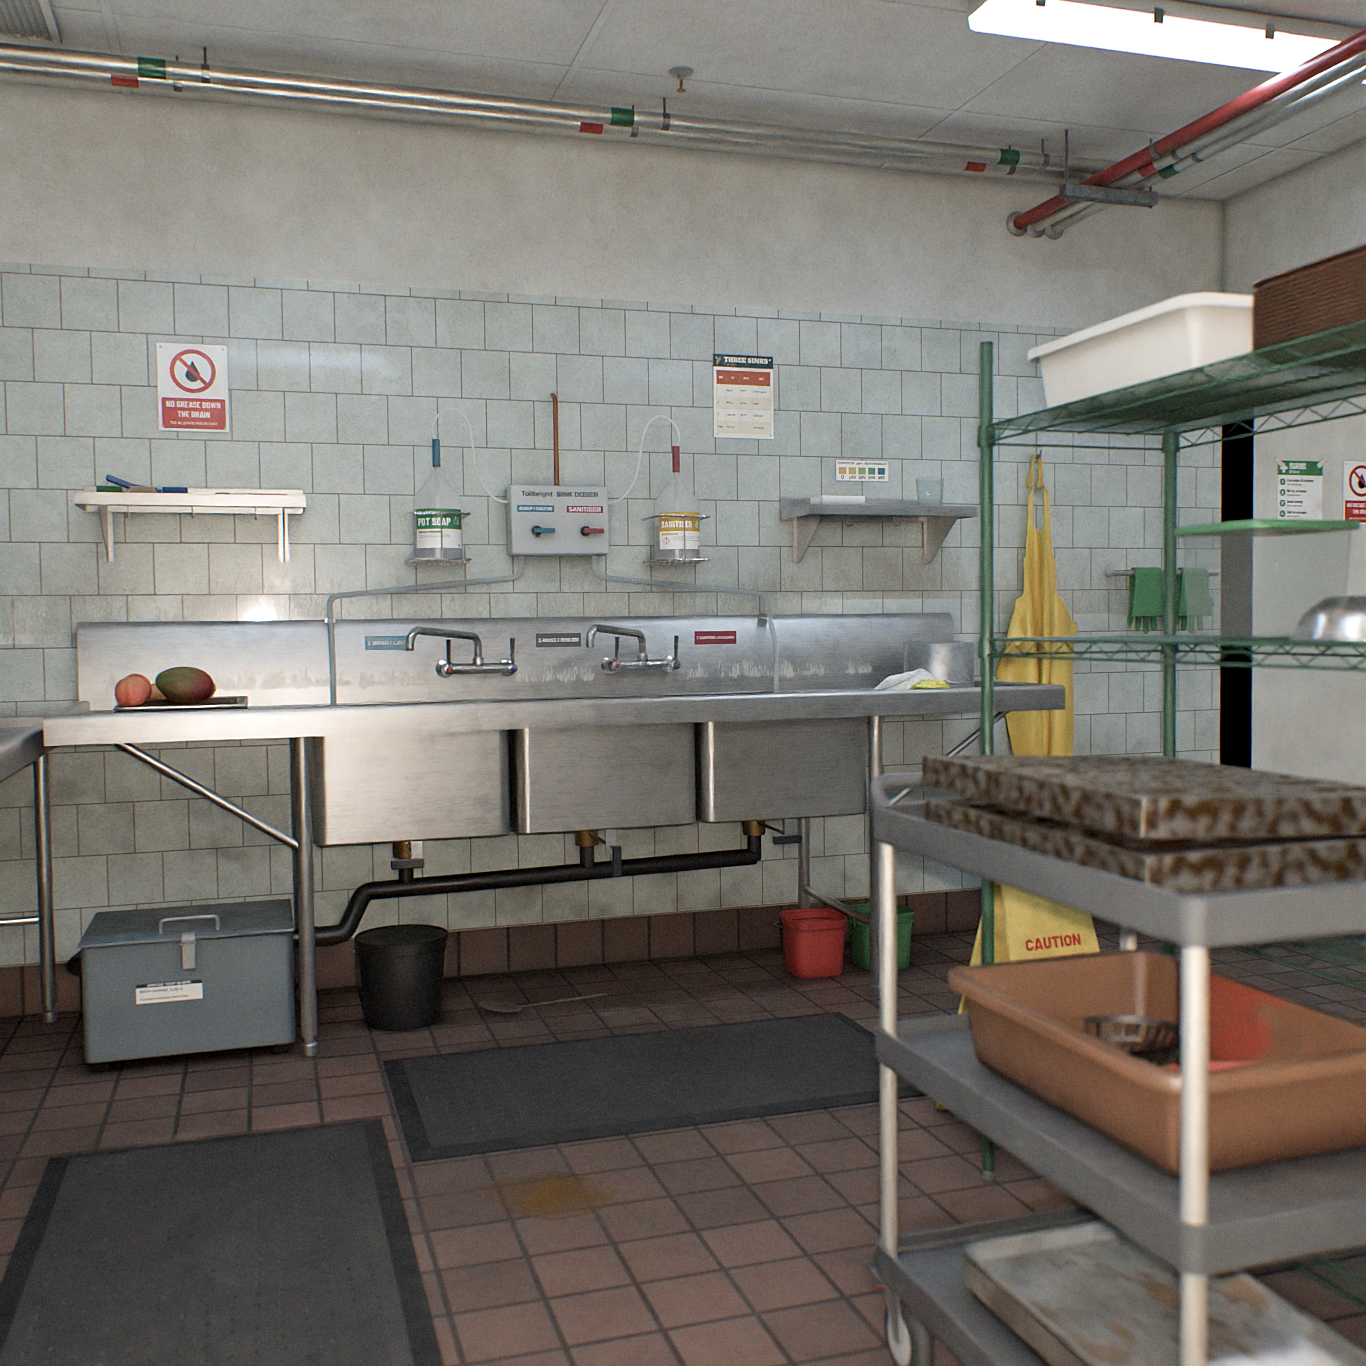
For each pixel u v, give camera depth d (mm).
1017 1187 2697
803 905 4602
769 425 4607
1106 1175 1466
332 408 4174
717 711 3821
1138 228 5020
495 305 4313
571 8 3446
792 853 4698
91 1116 3153
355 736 3573
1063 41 3462
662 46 3680
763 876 4669
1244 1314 1761
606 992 4157
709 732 3876
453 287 4271
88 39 3592
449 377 4278
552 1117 3081
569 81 3904
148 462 4021
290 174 4110
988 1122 1703
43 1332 2166
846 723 4001
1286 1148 1542
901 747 4809
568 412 4398
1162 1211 1376
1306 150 4568
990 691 2684
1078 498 4988
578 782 3762
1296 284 1969
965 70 3866
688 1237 2496
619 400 4448
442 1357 2098
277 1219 2568
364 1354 2089
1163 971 1964
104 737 3339
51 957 3906
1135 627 5016
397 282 4218
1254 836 1486
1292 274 1988
